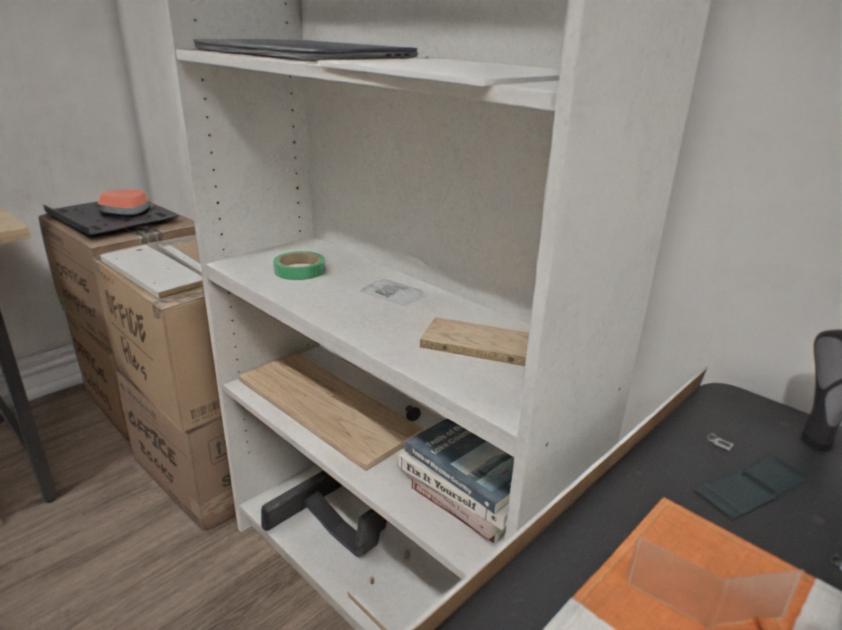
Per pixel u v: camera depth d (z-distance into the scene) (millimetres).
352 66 724
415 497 1025
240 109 1147
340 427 1169
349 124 1170
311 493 1447
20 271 1873
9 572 1381
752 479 632
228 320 1281
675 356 886
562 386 730
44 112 1783
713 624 472
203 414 1382
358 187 1207
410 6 979
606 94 584
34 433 1489
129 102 1940
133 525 1519
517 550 536
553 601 491
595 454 891
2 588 1342
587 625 472
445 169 1030
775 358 788
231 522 1538
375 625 1193
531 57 854
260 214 1253
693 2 651
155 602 1322
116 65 1879
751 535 563
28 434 1479
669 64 658
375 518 1263
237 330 1306
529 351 668
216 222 1188
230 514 1541
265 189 1242
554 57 830
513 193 945
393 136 1095
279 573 1401
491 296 1042
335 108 1185
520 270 981
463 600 489
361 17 1063
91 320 1719
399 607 1213
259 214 1251
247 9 1095
